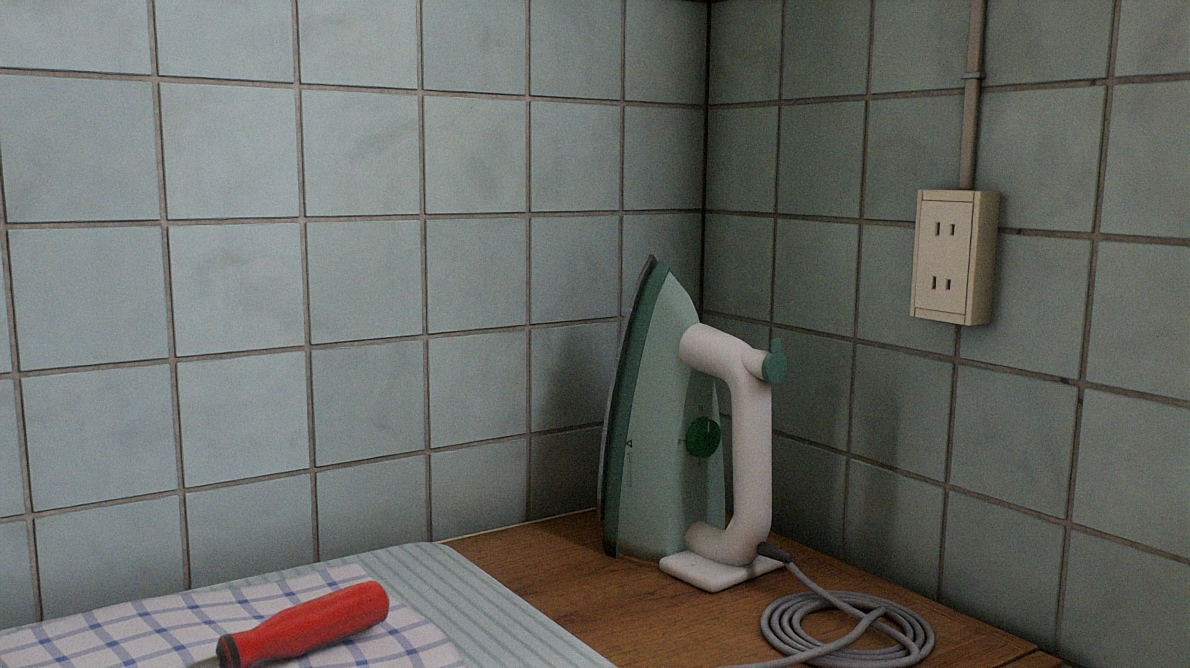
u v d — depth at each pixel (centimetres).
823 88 88.7
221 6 74.6
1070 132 70.1
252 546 82.1
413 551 81.9
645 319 86.5
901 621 74.7
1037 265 73.1
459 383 90.6
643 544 85.7
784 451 96.9
